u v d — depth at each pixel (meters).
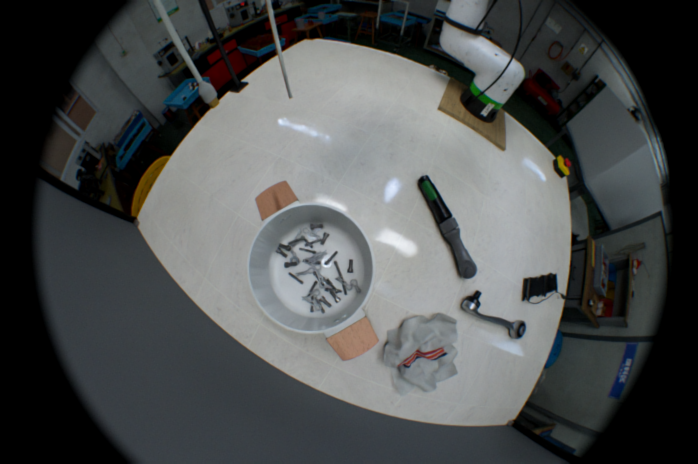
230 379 0.201
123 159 0.803
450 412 0.287
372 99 0.490
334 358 0.325
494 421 0.263
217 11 1.014
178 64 0.880
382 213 0.401
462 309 0.355
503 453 0.118
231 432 0.106
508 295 0.364
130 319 0.131
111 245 0.190
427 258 0.381
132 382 0.060
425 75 0.552
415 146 0.450
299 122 0.457
